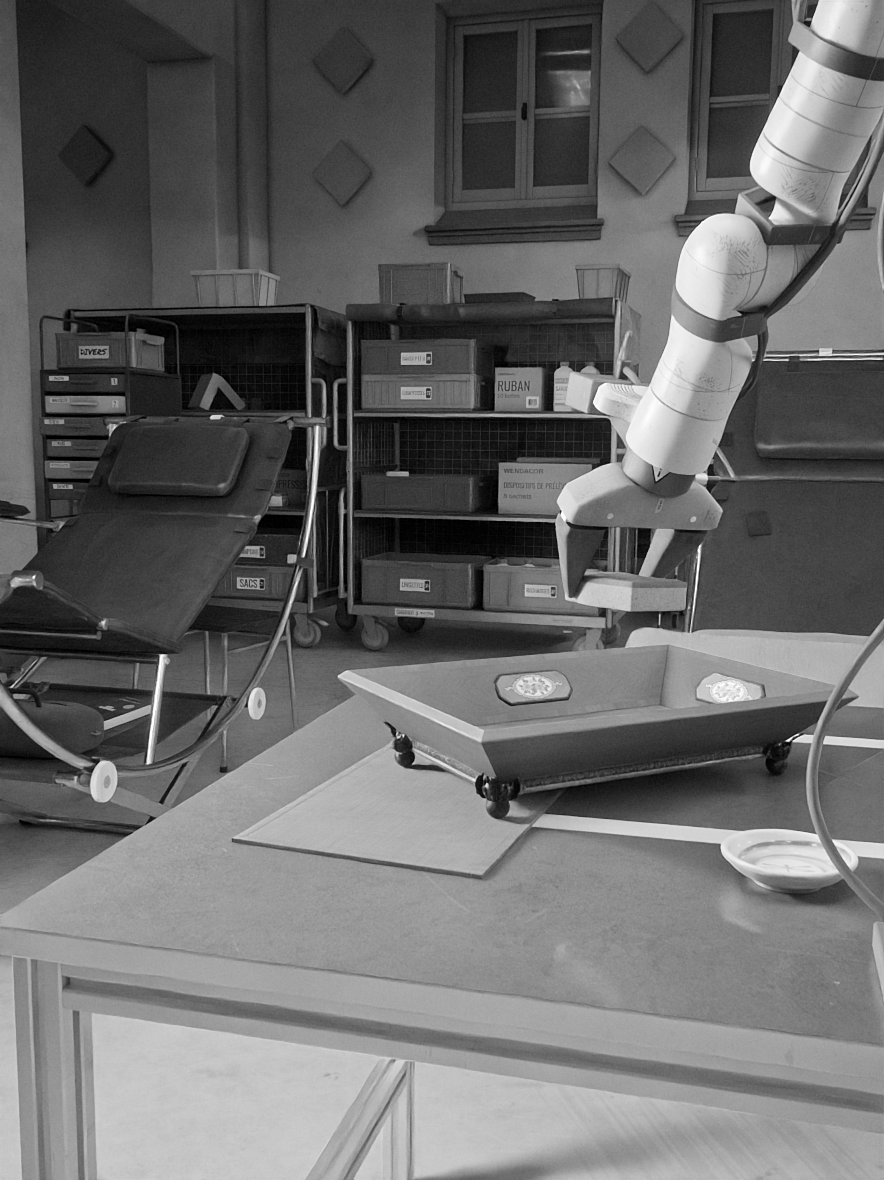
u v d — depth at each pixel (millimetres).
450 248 7275
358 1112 1476
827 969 718
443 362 5479
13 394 5228
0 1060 1996
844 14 762
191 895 823
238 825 972
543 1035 691
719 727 1045
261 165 7424
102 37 7708
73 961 759
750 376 961
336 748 1213
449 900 819
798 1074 654
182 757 2626
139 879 852
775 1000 678
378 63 7245
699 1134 1803
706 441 963
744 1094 663
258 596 5859
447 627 6556
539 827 974
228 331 6481
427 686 1168
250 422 3314
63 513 8253
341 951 736
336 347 5851
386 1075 1571
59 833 3127
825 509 2733
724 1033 651
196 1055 2017
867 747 1237
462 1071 1974
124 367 5329
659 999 677
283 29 7376
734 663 1237
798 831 899
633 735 994
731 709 1030
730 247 860
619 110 6901
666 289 6962
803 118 805
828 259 6703
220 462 3165
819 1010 666
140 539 3072
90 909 798
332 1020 735
